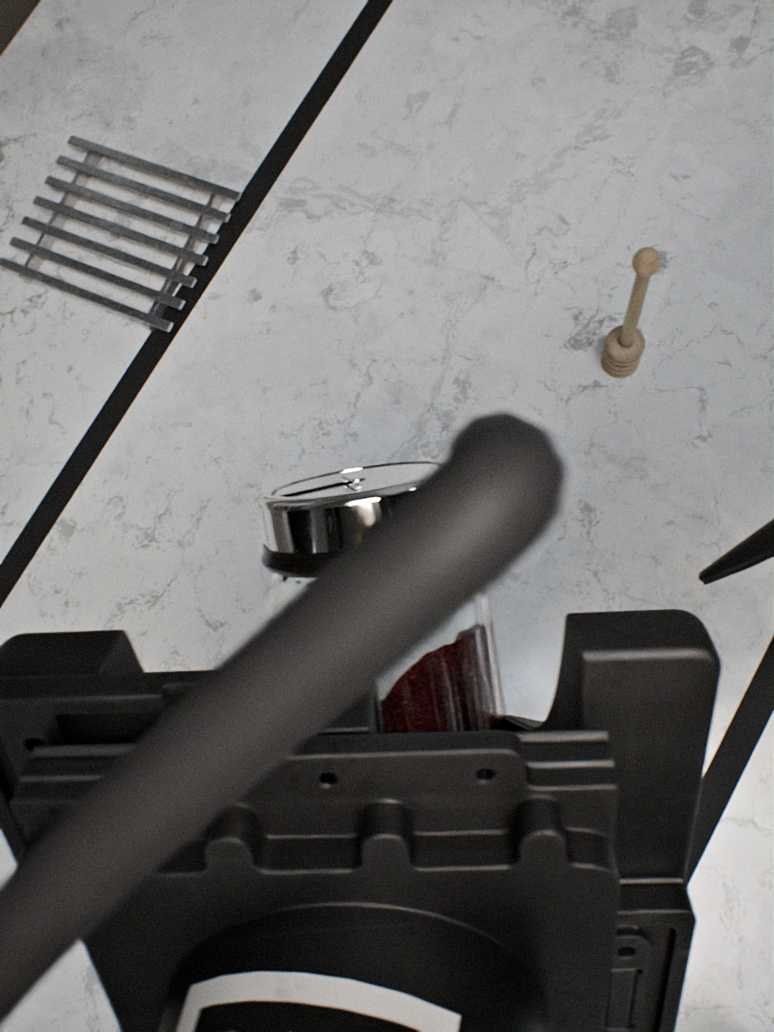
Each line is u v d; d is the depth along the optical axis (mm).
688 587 434
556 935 116
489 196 500
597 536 446
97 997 424
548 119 507
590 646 123
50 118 555
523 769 108
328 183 516
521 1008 113
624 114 501
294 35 545
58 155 547
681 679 123
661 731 128
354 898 113
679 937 144
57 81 561
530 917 114
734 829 405
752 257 470
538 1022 115
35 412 506
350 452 474
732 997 388
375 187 511
